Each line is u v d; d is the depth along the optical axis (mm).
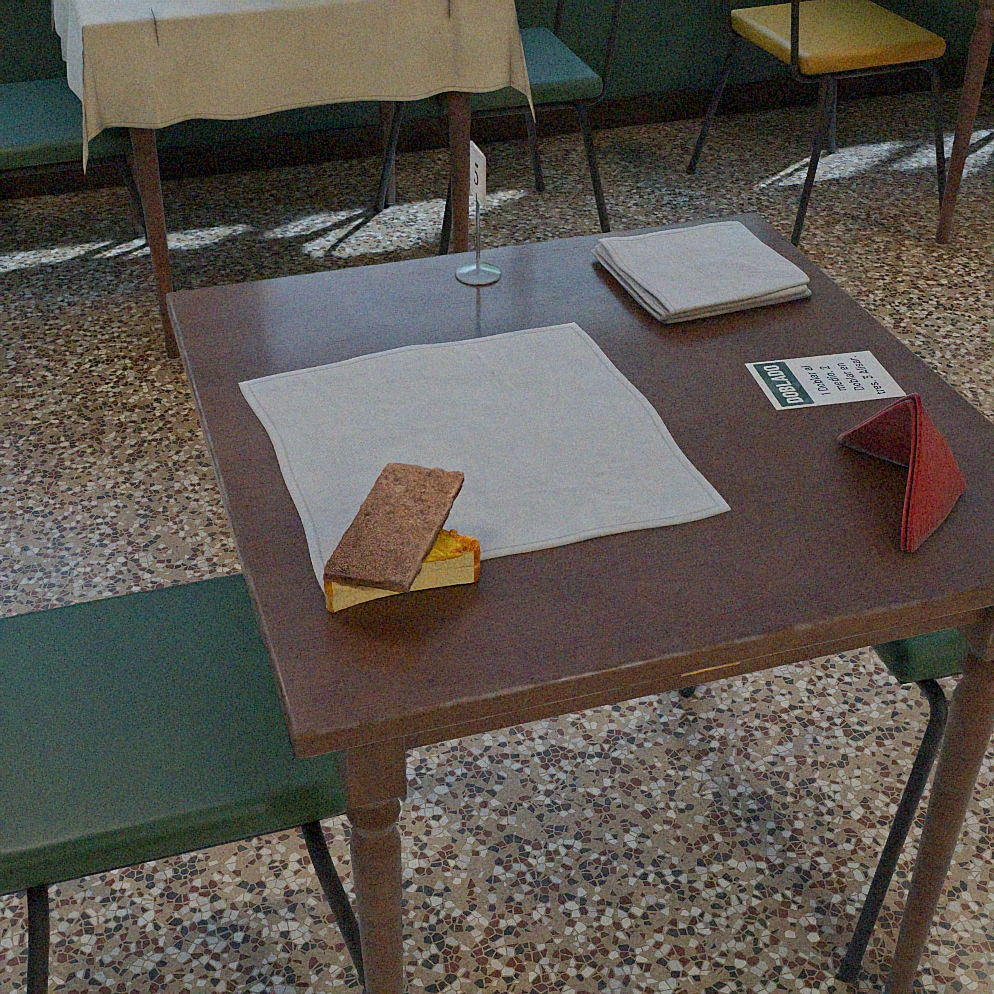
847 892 1957
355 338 1672
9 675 1618
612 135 4188
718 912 1929
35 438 2869
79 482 2744
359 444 1488
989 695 1489
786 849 2018
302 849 2015
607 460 1465
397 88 2826
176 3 2715
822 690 2281
